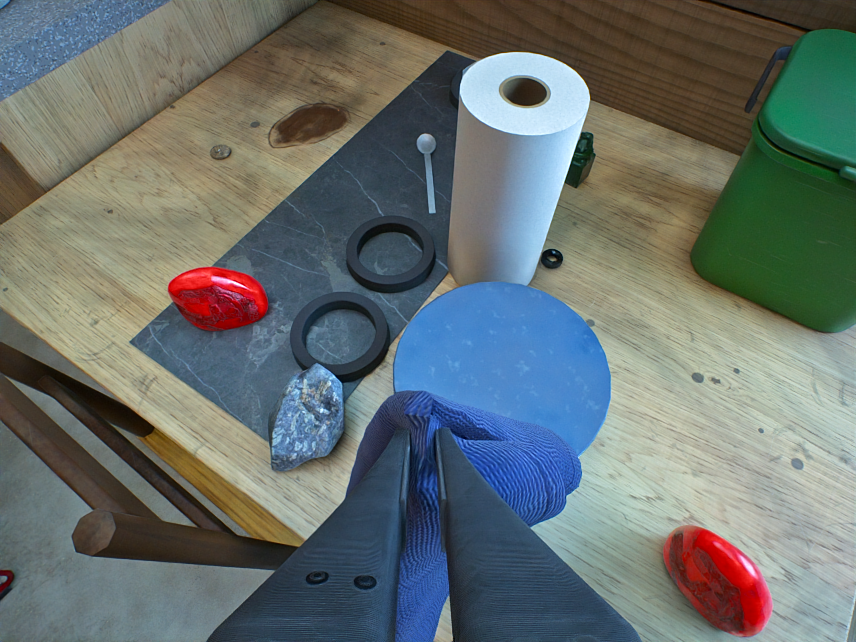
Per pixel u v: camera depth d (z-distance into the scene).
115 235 0.631
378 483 0.121
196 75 0.782
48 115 0.638
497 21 0.759
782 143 0.422
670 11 0.625
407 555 0.191
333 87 0.776
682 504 0.467
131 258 0.613
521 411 0.432
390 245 0.618
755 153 0.459
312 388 0.459
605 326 0.562
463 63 0.802
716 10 0.598
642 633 0.416
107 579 1.119
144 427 0.786
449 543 0.099
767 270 0.531
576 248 0.617
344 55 0.817
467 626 0.073
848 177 0.404
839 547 0.448
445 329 0.473
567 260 0.608
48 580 1.118
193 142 0.716
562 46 0.731
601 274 0.598
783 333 0.557
